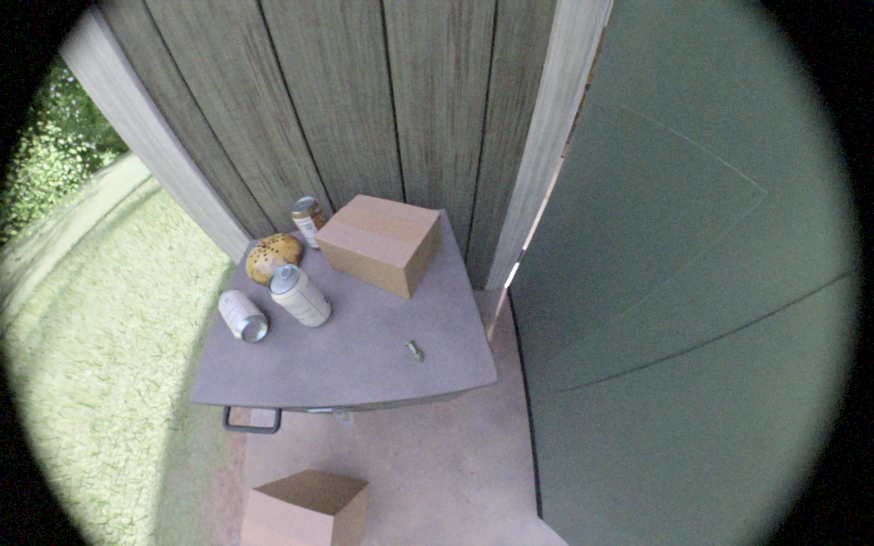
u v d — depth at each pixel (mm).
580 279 443
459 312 373
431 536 454
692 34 114
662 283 232
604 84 288
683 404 176
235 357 320
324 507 346
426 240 363
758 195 102
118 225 1892
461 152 466
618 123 279
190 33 165
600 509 257
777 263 92
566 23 235
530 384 687
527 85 347
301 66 269
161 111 233
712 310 159
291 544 268
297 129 357
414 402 477
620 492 230
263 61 243
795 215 73
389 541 443
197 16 152
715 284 157
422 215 383
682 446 160
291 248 430
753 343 109
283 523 294
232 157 359
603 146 329
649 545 145
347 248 340
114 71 137
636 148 254
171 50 170
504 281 974
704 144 150
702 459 130
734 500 81
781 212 85
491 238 734
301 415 687
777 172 82
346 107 347
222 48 203
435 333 351
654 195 237
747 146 104
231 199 437
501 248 756
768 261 100
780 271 89
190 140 298
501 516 481
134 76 164
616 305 328
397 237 349
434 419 690
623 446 257
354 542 382
